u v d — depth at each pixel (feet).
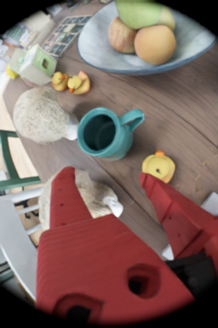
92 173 0.845
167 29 0.411
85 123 0.622
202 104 0.569
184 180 0.609
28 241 0.832
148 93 0.702
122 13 0.382
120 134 0.563
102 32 0.679
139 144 0.720
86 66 0.917
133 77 0.744
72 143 0.928
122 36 0.546
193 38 0.462
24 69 0.863
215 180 0.536
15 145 5.763
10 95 1.565
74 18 1.055
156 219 0.660
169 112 0.651
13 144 5.884
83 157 0.880
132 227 0.716
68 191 0.167
